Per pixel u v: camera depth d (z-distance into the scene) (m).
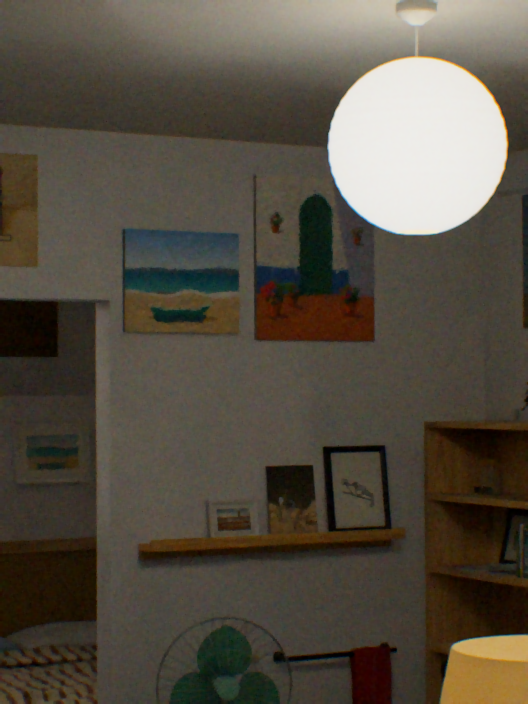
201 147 5.661
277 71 4.500
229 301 5.674
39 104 4.984
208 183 5.670
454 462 6.015
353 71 4.507
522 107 5.088
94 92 4.793
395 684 5.961
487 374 6.151
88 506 9.000
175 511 5.583
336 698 5.849
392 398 5.984
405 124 3.547
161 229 5.585
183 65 4.411
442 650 5.880
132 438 5.519
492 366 6.124
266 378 5.753
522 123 5.389
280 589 5.758
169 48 4.194
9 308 8.804
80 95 4.840
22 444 8.815
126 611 5.494
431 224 3.658
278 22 3.910
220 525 5.633
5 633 8.747
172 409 5.588
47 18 3.854
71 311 8.983
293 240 5.794
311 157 5.856
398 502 5.985
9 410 8.810
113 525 5.480
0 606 8.738
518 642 2.440
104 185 5.495
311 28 3.976
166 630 5.558
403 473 5.998
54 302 8.920
